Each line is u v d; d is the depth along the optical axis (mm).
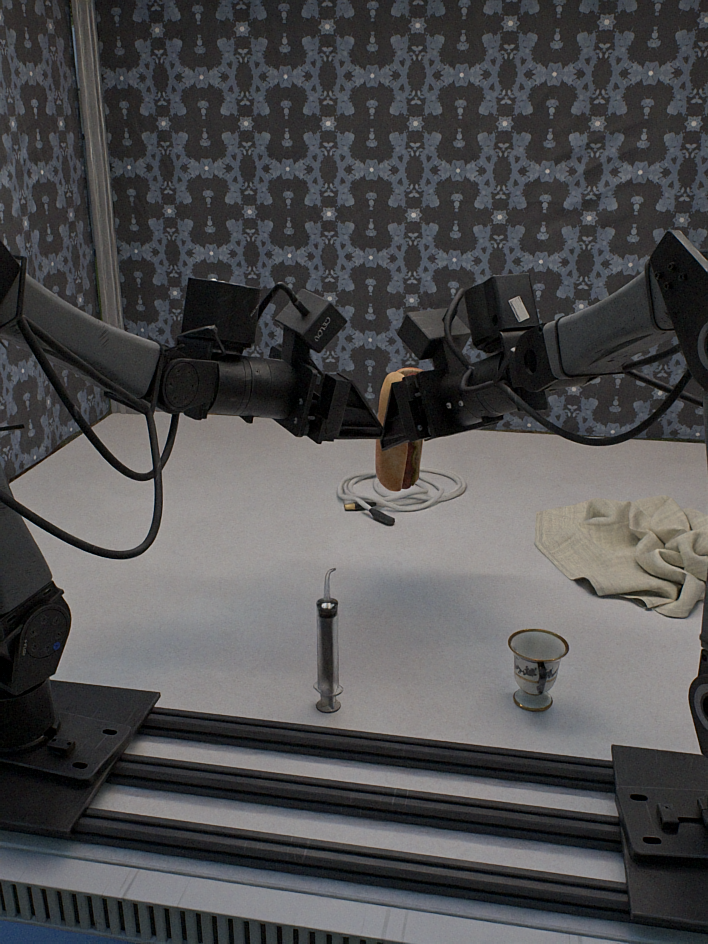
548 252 1600
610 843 725
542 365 837
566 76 1496
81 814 734
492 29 1485
